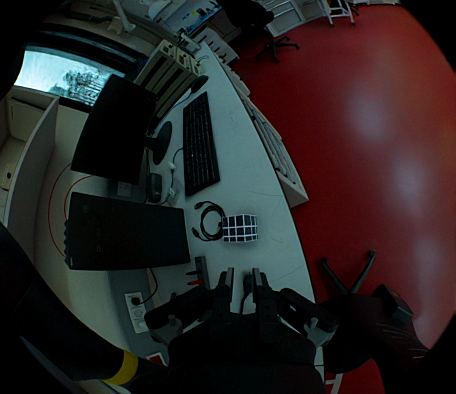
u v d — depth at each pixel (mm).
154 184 631
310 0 762
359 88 854
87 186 580
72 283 345
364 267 730
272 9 1034
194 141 530
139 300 493
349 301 299
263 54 1615
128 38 1232
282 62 1404
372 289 637
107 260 269
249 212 374
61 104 478
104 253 270
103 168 485
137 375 73
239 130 437
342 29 847
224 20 1576
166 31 1570
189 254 468
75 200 249
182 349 51
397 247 592
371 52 680
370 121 812
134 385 56
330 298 824
